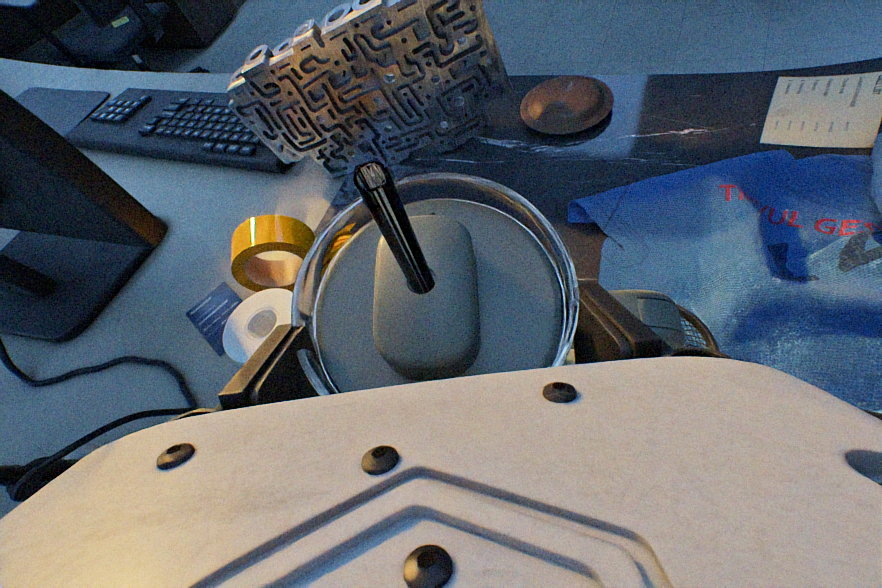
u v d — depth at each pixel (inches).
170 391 18.80
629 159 19.70
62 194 15.47
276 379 4.28
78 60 90.66
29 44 109.81
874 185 15.87
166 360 19.74
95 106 33.97
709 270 15.54
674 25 83.48
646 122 20.63
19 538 2.00
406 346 4.46
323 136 22.07
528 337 4.93
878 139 16.96
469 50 18.72
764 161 17.03
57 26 113.44
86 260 23.84
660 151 19.54
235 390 3.82
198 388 18.56
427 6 17.07
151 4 97.87
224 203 24.74
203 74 33.42
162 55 127.54
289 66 18.76
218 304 20.75
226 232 23.41
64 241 25.14
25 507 2.18
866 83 18.90
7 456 18.93
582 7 93.47
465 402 2.29
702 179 17.17
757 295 13.96
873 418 1.98
